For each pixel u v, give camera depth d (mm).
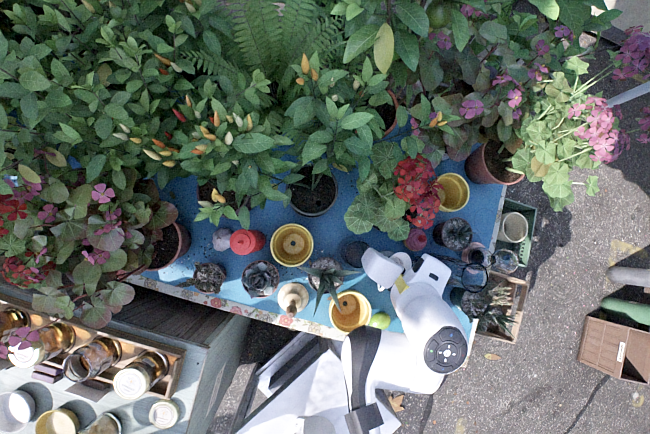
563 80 463
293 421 857
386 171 533
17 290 555
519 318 1194
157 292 835
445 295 764
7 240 389
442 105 466
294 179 518
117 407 558
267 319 711
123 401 560
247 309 708
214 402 901
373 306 741
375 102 422
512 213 1224
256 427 845
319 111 393
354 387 398
